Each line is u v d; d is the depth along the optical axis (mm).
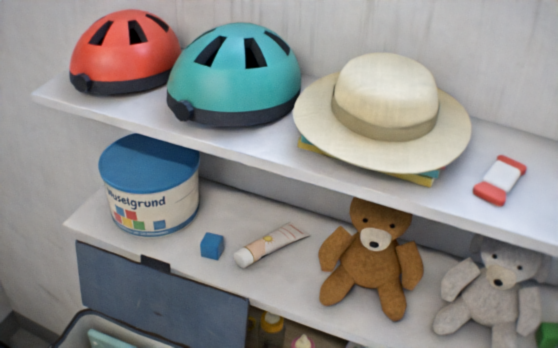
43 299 2045
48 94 961
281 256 1099
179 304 1019
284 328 1403
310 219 1183
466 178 789
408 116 748
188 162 1114
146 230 1114
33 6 1219
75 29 1204
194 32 1077
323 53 986
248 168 1216
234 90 829
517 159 829
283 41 918
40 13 1222
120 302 1081
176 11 1067
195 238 1134
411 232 1124
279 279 1052
